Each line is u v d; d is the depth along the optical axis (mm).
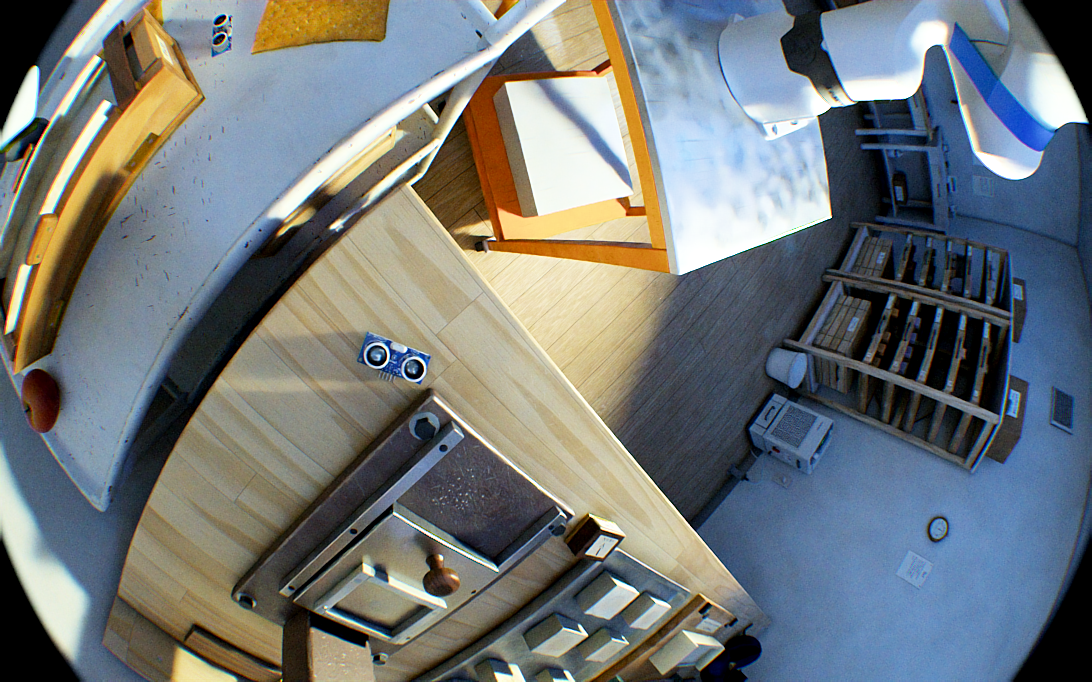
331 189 444
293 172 224
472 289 234
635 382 1472
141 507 256
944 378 1342
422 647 296
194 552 170
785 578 1371
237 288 455
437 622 271
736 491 1969
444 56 247
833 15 181
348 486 209
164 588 149
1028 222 897
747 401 1913
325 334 200
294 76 198
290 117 209
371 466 213
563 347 1285
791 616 1186
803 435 1660
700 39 302
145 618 125
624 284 1330
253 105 189
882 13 127
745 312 1700
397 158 524
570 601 364
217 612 182
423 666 306
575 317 1276
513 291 1156
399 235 206
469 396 251
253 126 196
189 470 166
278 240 425
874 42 156
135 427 179
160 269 183
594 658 397
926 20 88
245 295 464
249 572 190
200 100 158
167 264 186
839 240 2108
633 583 410
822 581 1215
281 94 198
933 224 1889
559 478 305
